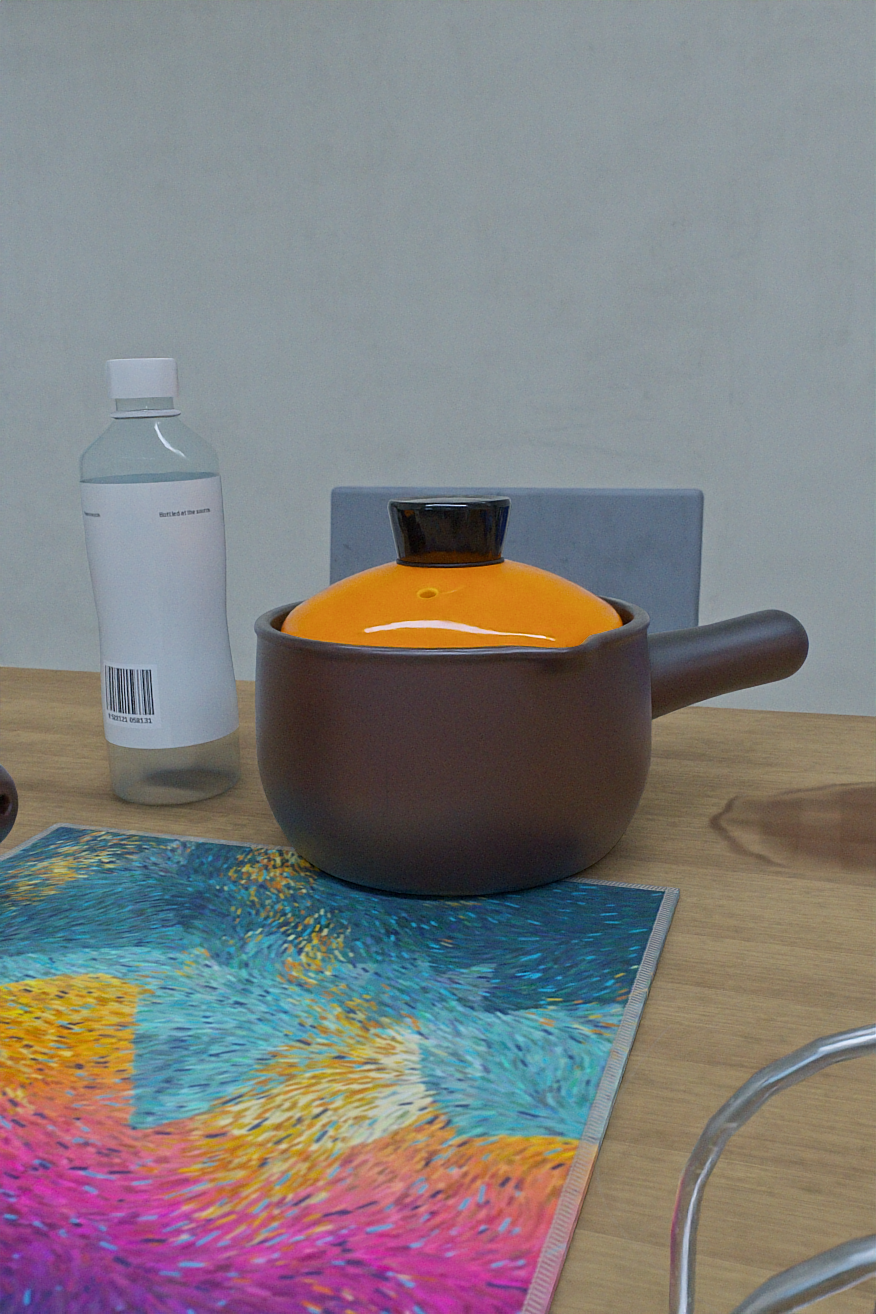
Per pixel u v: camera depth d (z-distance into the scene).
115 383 0.526
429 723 0.406
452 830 0.414
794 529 2.103
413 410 2.278
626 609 0.488
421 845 0.418
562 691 0.414
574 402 2.176
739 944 0.405
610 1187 0.286
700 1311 0.247
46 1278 0.258
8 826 0.371
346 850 0.431
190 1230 0.272
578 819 0.428
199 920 0.430
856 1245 0.145
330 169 2.221
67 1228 0.274
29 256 2.468
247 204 2.290
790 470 2.082
